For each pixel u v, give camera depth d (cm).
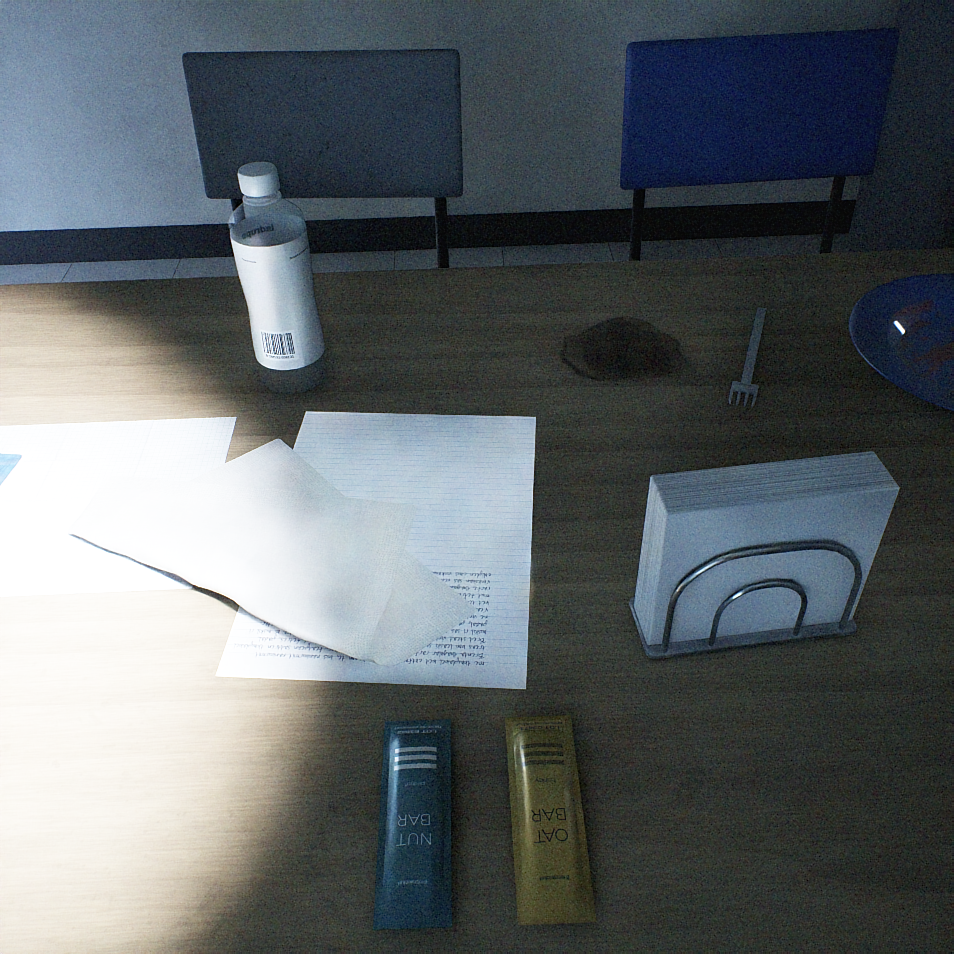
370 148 147.3
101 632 66.7
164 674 63.7
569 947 49.7
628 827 54.7
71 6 223.9
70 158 247.7
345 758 58.5
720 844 53.8
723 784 56.6
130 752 59.2
